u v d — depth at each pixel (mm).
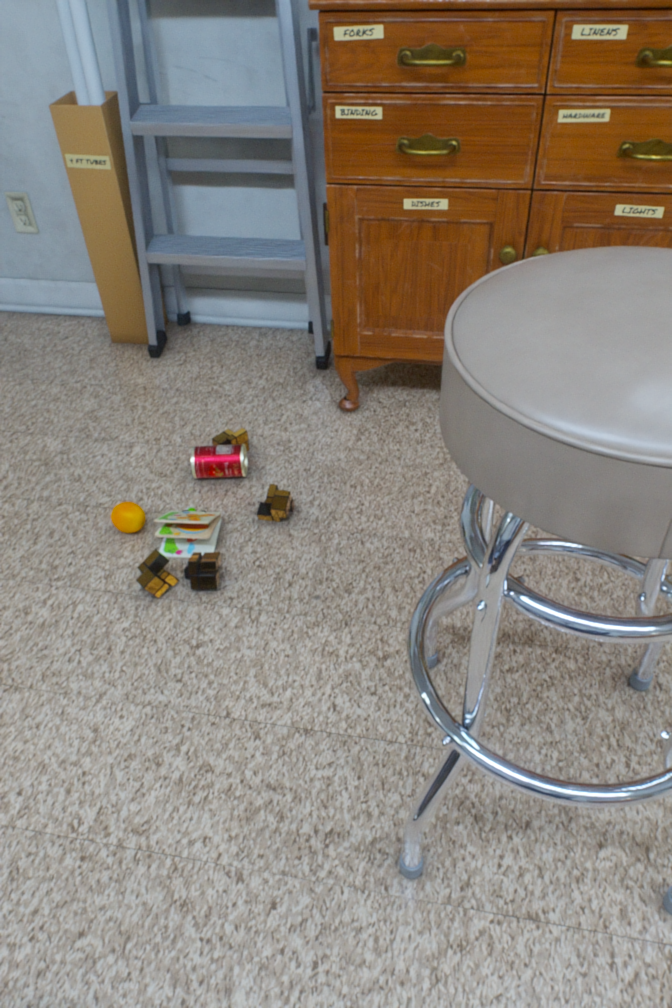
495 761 844
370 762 1173
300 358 2064
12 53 1844
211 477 1678
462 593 1087
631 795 811
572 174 1390
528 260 755
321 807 1122
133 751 1202
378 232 1533
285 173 1917
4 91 1908
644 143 1333
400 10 1276
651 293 630
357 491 1647
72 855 1083
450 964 963
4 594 1460
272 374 2009
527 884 1031
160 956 982
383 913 1011
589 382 570
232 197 1984
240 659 1327
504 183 1422
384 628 1366
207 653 1339
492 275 756
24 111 1933
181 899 1033
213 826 1107
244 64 1765
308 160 1731
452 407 664
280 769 1170
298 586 1448
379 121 1389
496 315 654
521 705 1238
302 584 1452
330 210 1517
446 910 1011
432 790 932
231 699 1267
